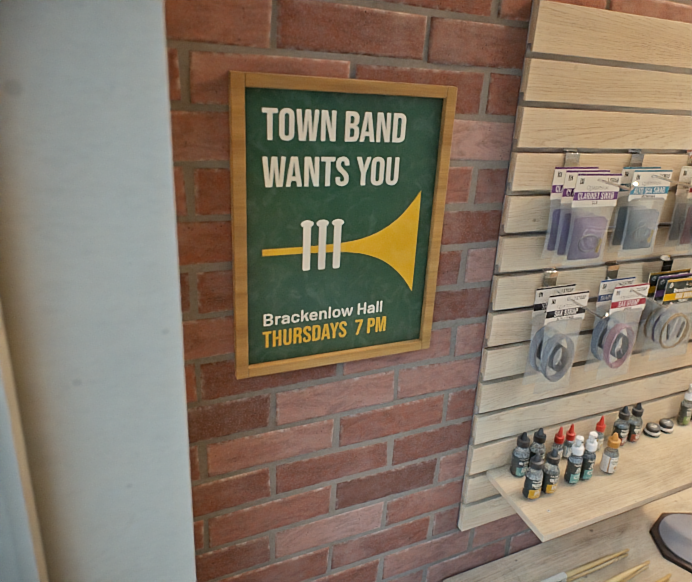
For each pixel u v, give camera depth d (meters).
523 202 1.081
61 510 0.611
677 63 1.134
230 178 0.842
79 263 0.536
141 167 0.532
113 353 0.579
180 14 0.746
